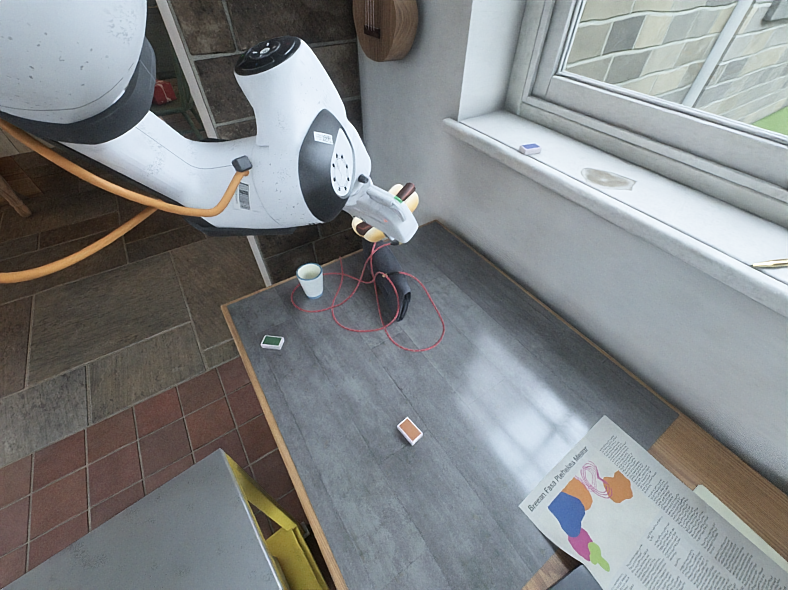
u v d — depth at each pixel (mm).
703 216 520
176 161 304
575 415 559
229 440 1240
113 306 1672
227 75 858
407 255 832
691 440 535
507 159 671
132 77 196
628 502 474
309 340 653
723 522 458
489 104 804
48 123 185
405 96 901
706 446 529
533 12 685
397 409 561
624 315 626
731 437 553
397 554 429
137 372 1424
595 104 671
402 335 665
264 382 591
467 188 844
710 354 530
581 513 463
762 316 456
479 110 797
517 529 449
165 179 295
